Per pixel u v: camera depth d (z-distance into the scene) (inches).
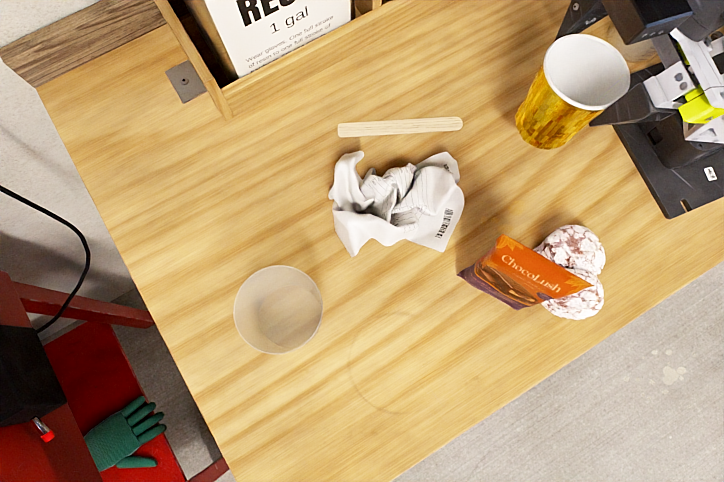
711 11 14.49
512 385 21.98
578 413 55.44
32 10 22.46
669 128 22.76
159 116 24.79
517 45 25.93
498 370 22.12
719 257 23.42
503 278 18.19
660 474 54.07
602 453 54.50
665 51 15.68
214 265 23.09
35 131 28.84
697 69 15.01
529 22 26.25
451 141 24.64
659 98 15.65
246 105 24.46
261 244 23.34
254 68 23.59
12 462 24.89
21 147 29.34
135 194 23.84
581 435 54.91
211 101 25.01
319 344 22.31
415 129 24.68
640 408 55.63
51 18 23.29
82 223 40.07
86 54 24.87
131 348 56.58
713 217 23.87
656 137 23.96
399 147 24.54
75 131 24.56
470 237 23.52
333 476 21.05
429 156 24.45
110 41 24.97
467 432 54.86
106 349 48.43
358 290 22.89
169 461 46.16
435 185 22.54
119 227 23.46
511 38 26.02
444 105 25.09
